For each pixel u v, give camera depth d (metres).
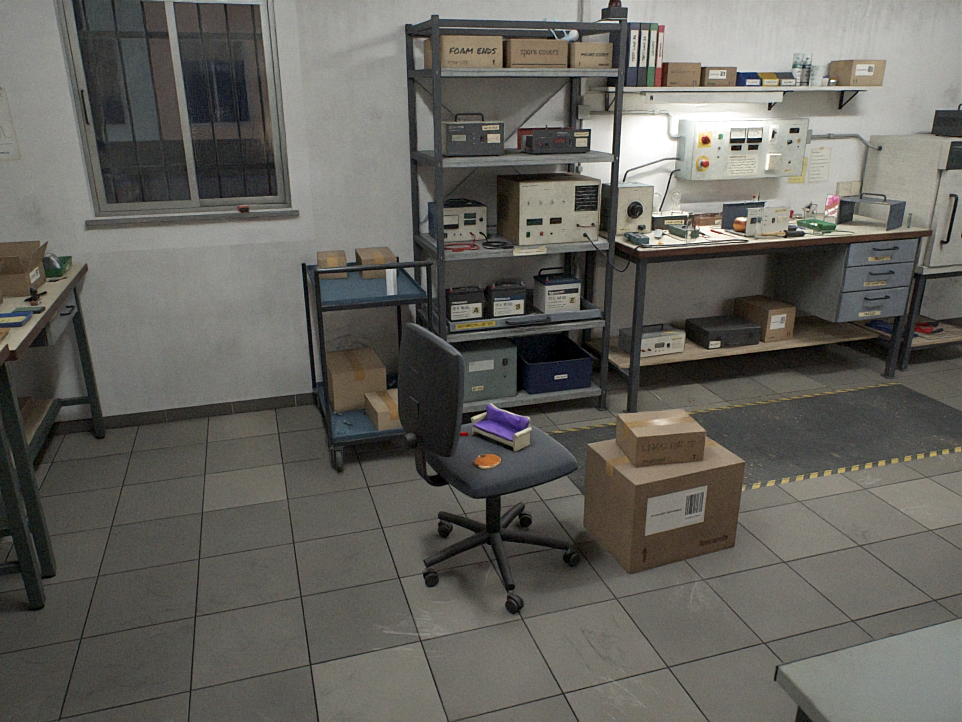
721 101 4.024
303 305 3.925
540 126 3.997
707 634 2.384
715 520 2.751
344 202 3.817
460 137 3.427
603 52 3.453
